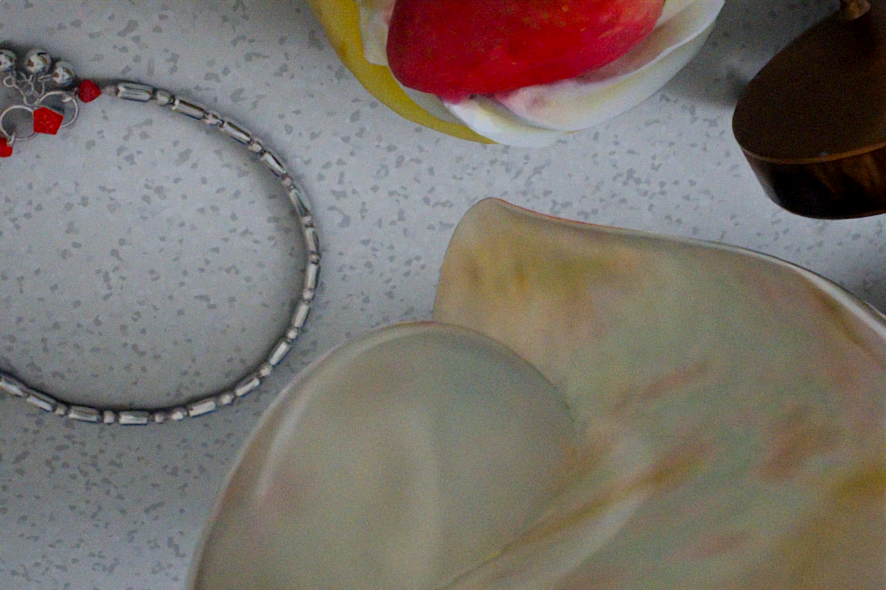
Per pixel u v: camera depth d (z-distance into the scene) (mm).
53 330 320
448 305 106
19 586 363
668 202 331
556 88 250
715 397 96
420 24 228
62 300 316
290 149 305
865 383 97
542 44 226
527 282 108
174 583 372
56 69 281
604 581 80
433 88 238
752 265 111
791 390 96
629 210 330
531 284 108
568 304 107
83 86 285
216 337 330
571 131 272
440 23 226
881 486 87
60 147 295
